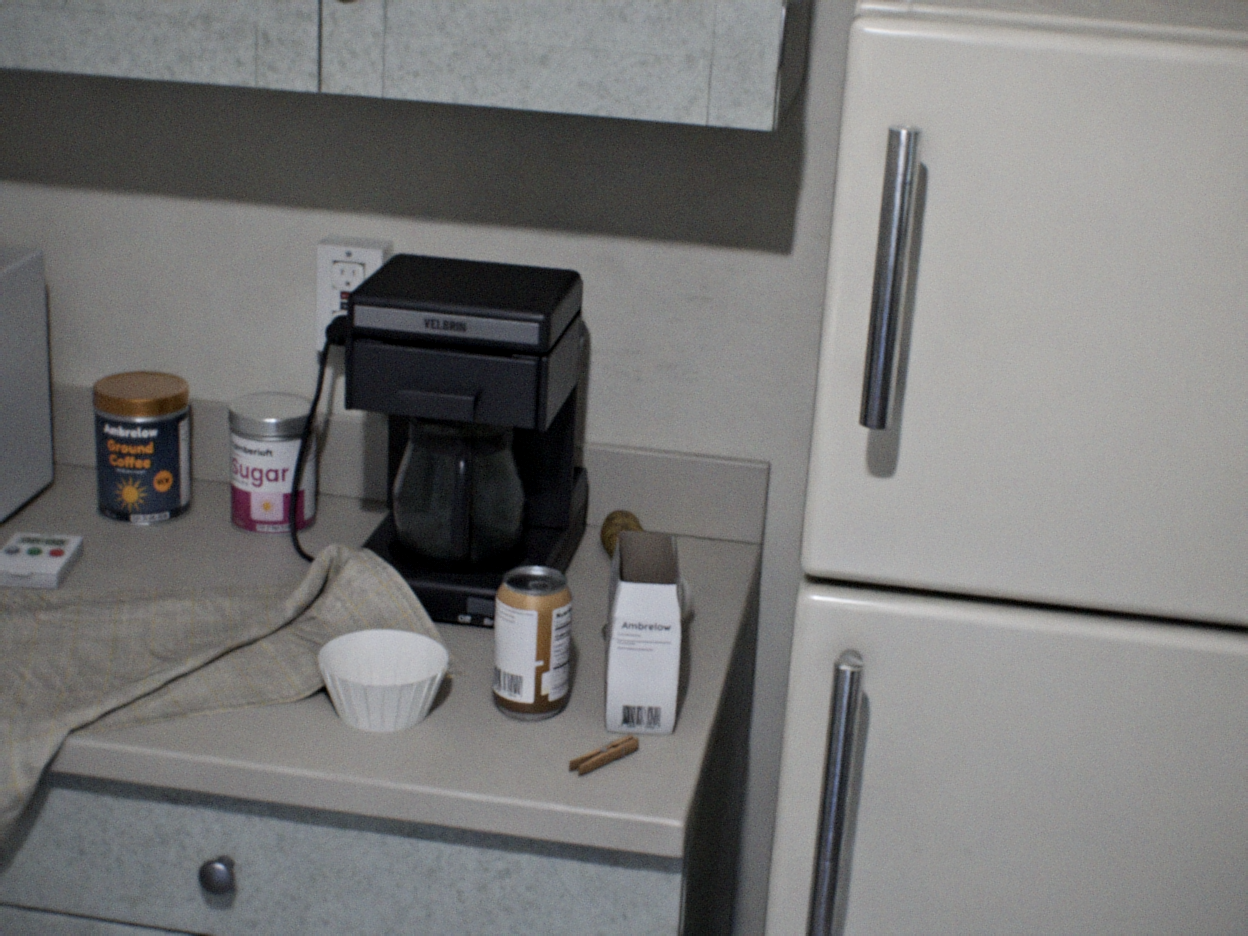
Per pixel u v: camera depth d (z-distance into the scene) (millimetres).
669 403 2123
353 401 1838
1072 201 1332
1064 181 1328
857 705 1417
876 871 1522
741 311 2077
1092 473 1391
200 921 1721
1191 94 1296
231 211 2131
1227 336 1345
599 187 2058
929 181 1343
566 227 2078
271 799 1635
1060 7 1407
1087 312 1355
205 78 1765
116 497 2079
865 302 1377
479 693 1772
